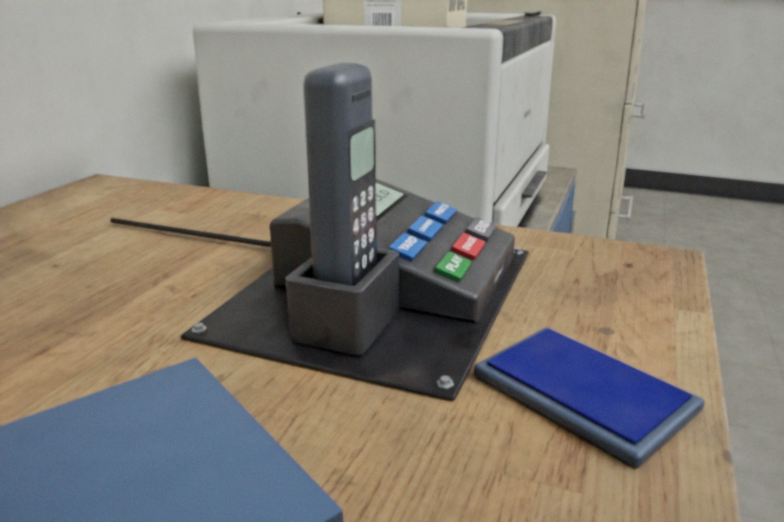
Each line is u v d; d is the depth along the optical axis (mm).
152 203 682
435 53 735
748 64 2887
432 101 758
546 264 534
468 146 762
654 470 307
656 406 335
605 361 375
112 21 800
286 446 324
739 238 2624
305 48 791
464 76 733
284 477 277
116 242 579
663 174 3200
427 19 948
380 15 968
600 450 320
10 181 700
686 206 3003
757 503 1272
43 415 316
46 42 715
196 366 358
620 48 1641
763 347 1830
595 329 434
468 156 767
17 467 281
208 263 536
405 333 421
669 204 3030
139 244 575
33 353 404
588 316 451
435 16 943
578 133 1760
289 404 356
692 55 2959
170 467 282
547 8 1669
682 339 421
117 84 825
